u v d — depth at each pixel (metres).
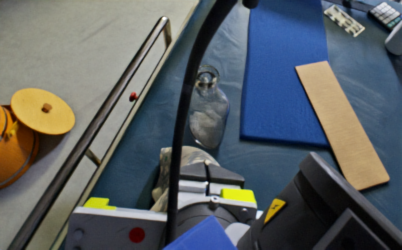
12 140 1.001
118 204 0.402
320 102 0.530
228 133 0.483
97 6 1.673
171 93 0.521
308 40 0.629
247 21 0.652
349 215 0.075
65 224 0.487
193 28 0.627
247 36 0.624
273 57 0.591
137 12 1.672
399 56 0.628
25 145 1.068
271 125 0.495
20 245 0.366
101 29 1.567
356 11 0.708
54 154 1.140
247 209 0.176
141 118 0.489
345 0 0.725
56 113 1.174
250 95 0.529
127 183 0.420
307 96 0.540
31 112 1.081
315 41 0.629
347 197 0.084
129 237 0.168
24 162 1.070
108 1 1.706
